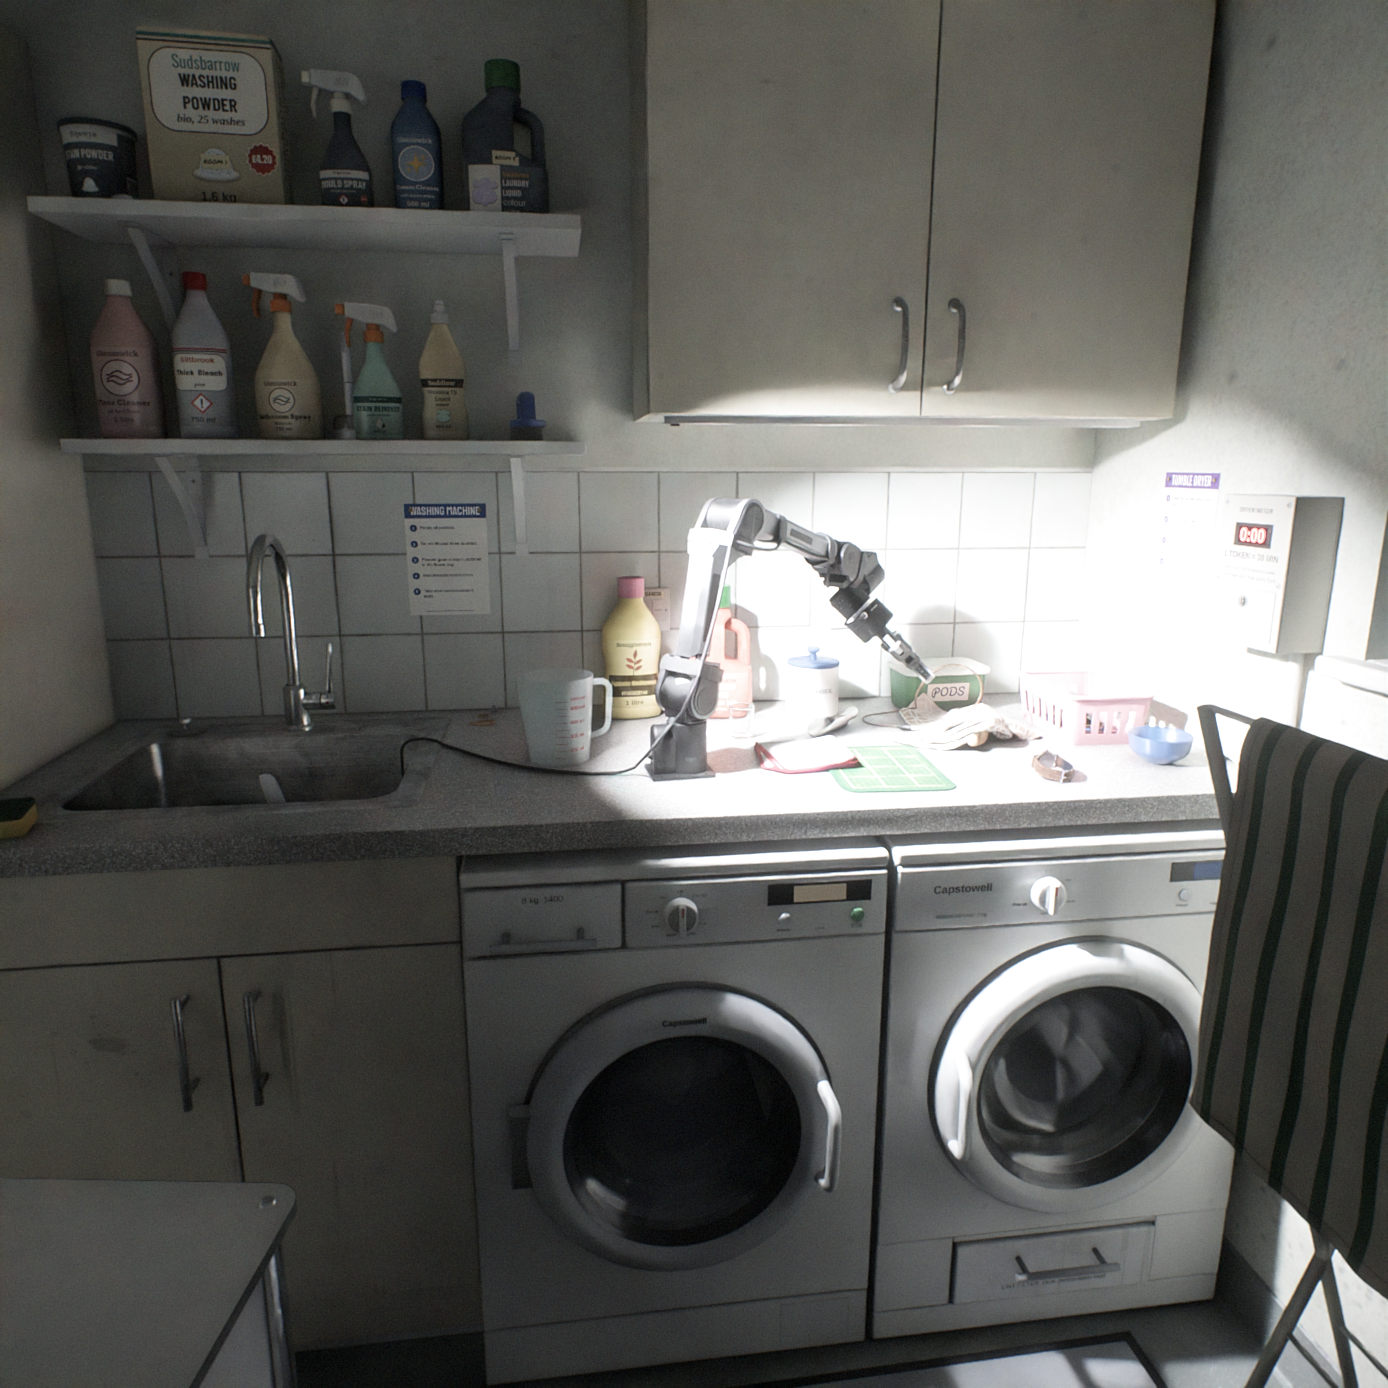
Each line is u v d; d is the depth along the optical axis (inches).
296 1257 58.04
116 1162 55.21
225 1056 54.70
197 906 52.64
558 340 71.87
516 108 64.29
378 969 54.79
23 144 62.59
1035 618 81.49
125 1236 26.16
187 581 71.94
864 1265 61.00
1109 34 60.72
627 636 72.43
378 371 66.11
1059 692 67.51
